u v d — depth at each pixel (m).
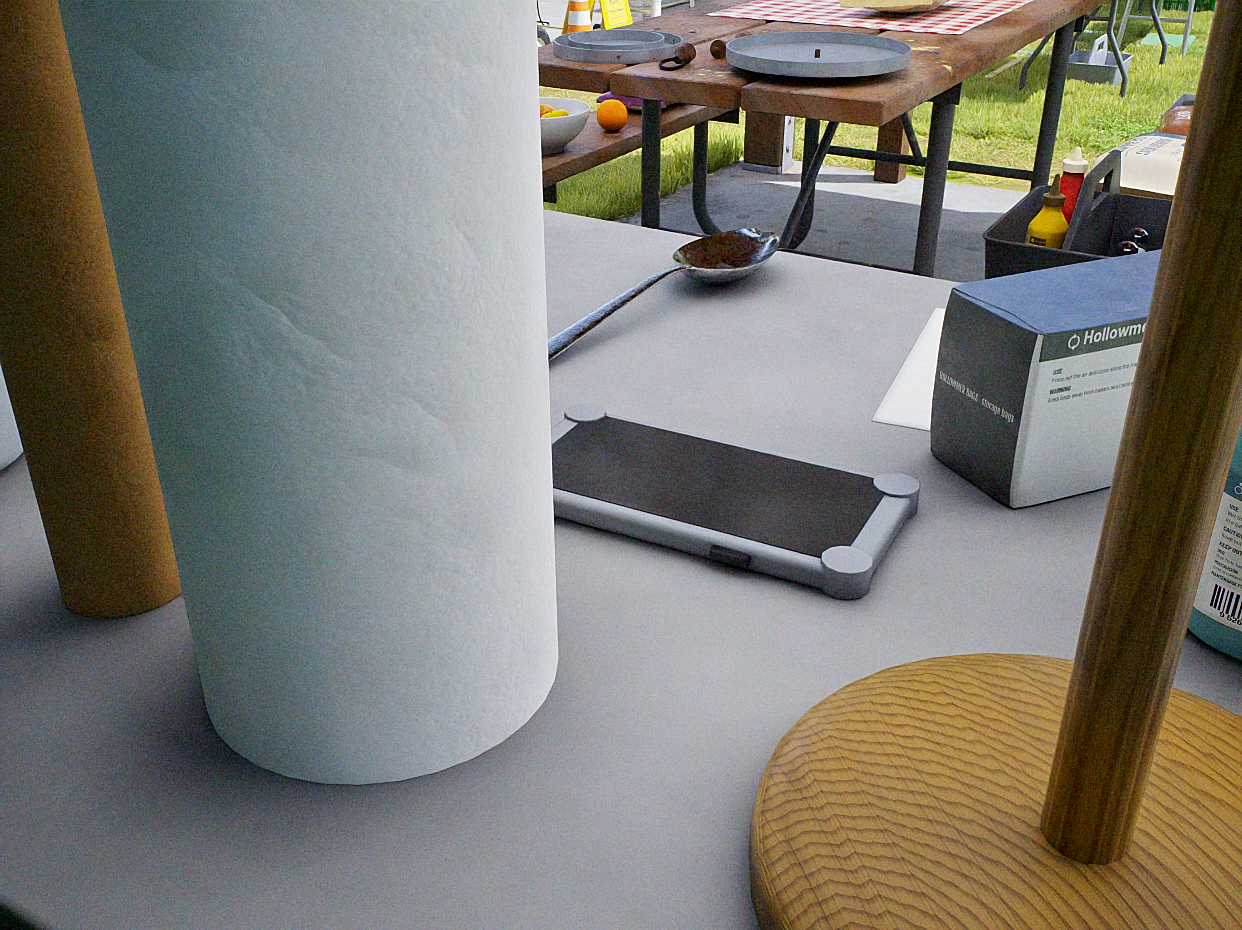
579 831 0.343
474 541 0.338
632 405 0.589
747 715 0.387
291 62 0.264
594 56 2.106
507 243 0.313
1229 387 0.245
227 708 0.365
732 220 3.877
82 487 0.410
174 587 0.445
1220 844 0.312
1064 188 2.010
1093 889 0.299
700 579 0.456
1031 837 0.314
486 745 0.372
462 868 0.332
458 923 0.315
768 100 1.919
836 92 1.886
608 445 0.526
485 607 0.351
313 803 0.354
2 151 0.357
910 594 0.446
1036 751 0.343
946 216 3.903
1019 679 0.371
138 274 0.302
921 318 0.689
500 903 0.321
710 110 3.275
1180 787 0.330
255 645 0.343
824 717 0.360
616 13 6.425
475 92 0.288
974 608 0.439
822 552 0.451
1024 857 0.308
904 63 1.955
